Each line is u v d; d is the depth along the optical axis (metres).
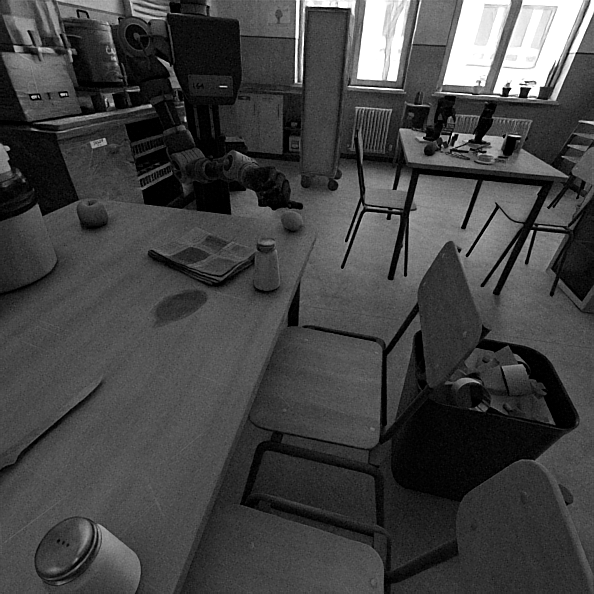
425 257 2.488
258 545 0.584
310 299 1.976
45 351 0.533
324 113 3.248
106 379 0.493
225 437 0.427
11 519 0.343
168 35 0.910
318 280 2.152
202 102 1.035
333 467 1.162
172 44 0.909
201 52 0.951
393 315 1.888
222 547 0.579
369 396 0.857
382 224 2.967
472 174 1.748
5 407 0.448
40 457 0.395
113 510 0.354
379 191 2.265
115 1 2.625
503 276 2.037
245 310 0.644
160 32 0.896
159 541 0.333
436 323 0.679
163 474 0.386
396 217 3.123
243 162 0.800
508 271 2.009
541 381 0.952
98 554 0.254
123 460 0.397
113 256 0.789
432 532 1.015
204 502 0.364
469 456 0.912
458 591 0.904
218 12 4.239
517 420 0.775
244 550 0.577
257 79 4.596
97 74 2.108
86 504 0.357
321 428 0.776
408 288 2.127
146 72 0.922
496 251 2.632
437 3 3.829
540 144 4.446
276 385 0.871
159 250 0.788
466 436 0.862
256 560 0.566
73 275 0.715
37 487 0.369
